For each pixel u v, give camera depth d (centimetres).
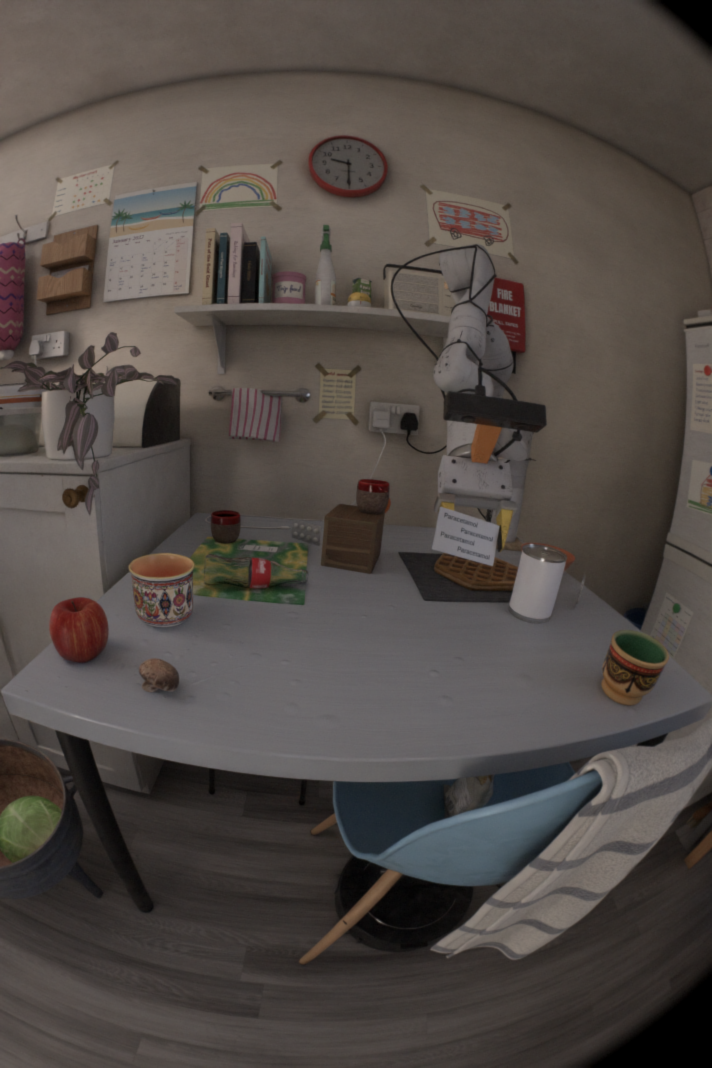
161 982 38.8
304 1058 19.9
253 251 92.3
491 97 74.3
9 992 24.3
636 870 39.9
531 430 39.6
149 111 94.4
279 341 112.4
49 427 67.3
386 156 91.1
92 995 31.4
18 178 105.7
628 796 14.3
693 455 70.5
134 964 42.3
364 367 110.8
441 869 27.7
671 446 96.6
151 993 35.4
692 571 69.3
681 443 95.2
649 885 32.1
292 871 71.7
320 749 32.9
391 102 83.6
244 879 69.3
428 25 47.5
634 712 29.0
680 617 71.7
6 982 26.7
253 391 110.1
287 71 84.2
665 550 83.2
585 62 32.4
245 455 122.1
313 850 78.0
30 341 122.2
